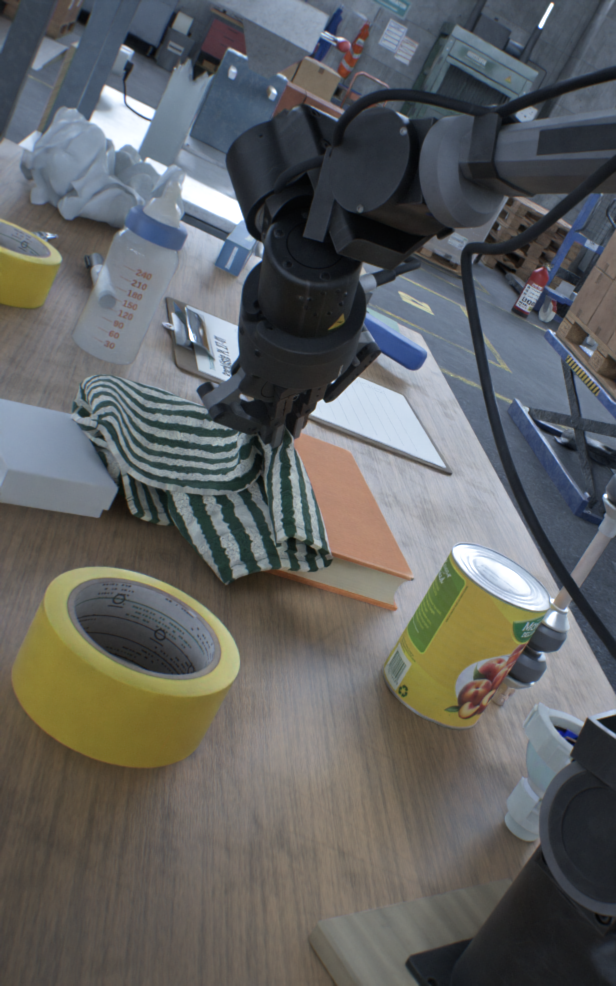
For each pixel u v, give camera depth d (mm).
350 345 655
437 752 697
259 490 799
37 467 706
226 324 1296
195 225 2077
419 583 918
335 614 794
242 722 621
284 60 2040
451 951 512
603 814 432
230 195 2826
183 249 1537
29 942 422
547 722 631
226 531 760
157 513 777
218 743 594
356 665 744
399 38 13908
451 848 614
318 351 640
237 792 565
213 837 527
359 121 564
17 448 715
